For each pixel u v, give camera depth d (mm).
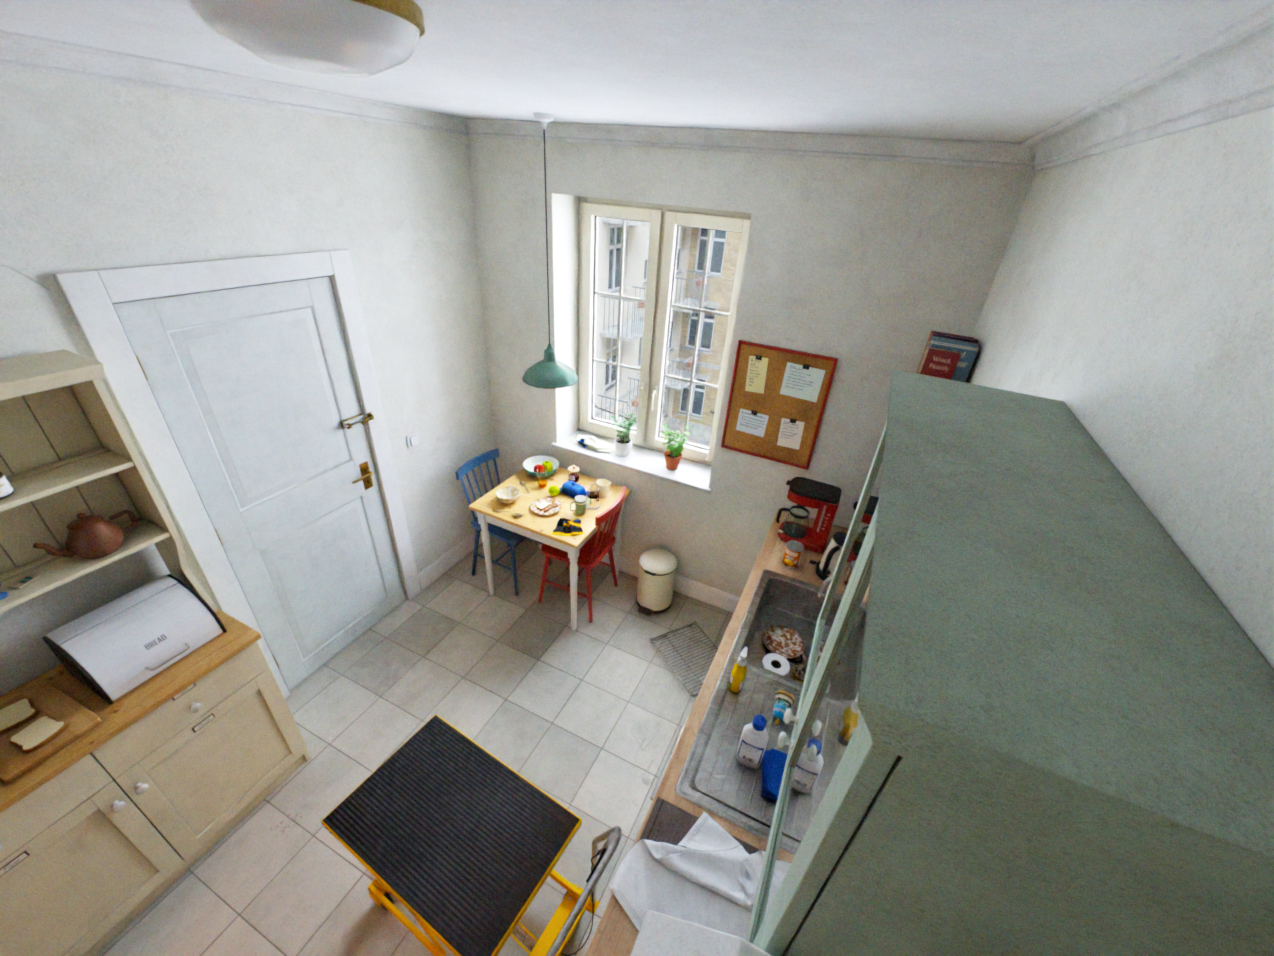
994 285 1996
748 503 3002
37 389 1388
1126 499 675
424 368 2904
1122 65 804
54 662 1751
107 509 1746
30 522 1580
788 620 2396
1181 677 414
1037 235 1585
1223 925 331
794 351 2481
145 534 1759
